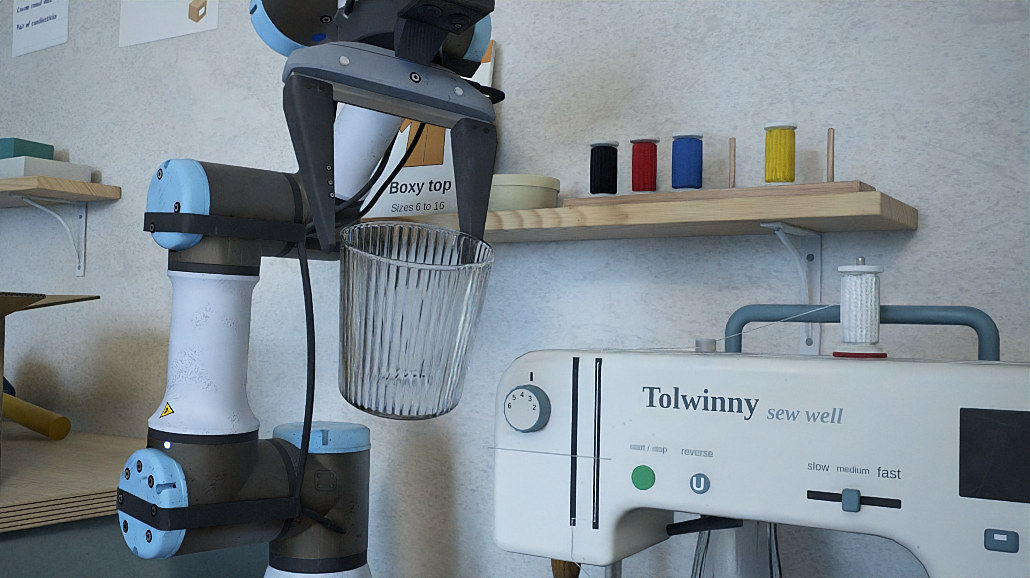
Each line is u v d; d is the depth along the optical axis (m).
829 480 0.559
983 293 0.830
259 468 0.856
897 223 0.809
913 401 0.537
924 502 0.533
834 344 0.895
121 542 1.018
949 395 0.528
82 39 1.520
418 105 0.619
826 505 0.559
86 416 1.485
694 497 0.599
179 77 1.395
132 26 1.453
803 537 0.904
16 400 1.377
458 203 0.614
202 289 0.821
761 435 0.579
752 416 0.582
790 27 0.926
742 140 0.948
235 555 1.141
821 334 0.901
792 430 0.570
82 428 1.489
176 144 1.394
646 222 0.855
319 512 0.892
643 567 0.989
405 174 1.107
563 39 1.058
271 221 0.836
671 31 0.991
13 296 0.870
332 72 0.587
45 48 1.571
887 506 0.542
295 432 0.903
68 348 1.514
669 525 0.700
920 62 0.863
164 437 0.816
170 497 0.794
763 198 0.799
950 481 0.527
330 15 0.715
